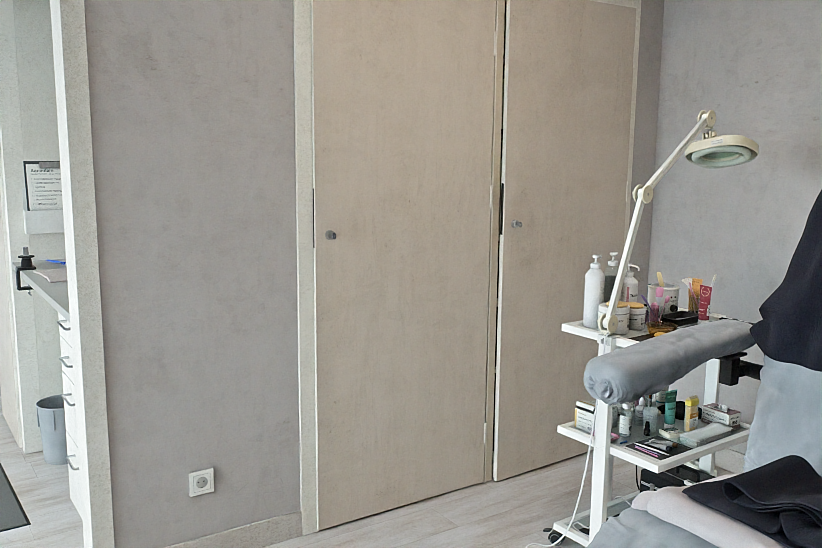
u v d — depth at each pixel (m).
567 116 3.352
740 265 3.440
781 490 1.641
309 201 2.765
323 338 2.856
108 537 2.531
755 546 1.498
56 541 2.886
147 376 2.543
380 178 2.896
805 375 1.858
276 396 2.814
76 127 2.307
